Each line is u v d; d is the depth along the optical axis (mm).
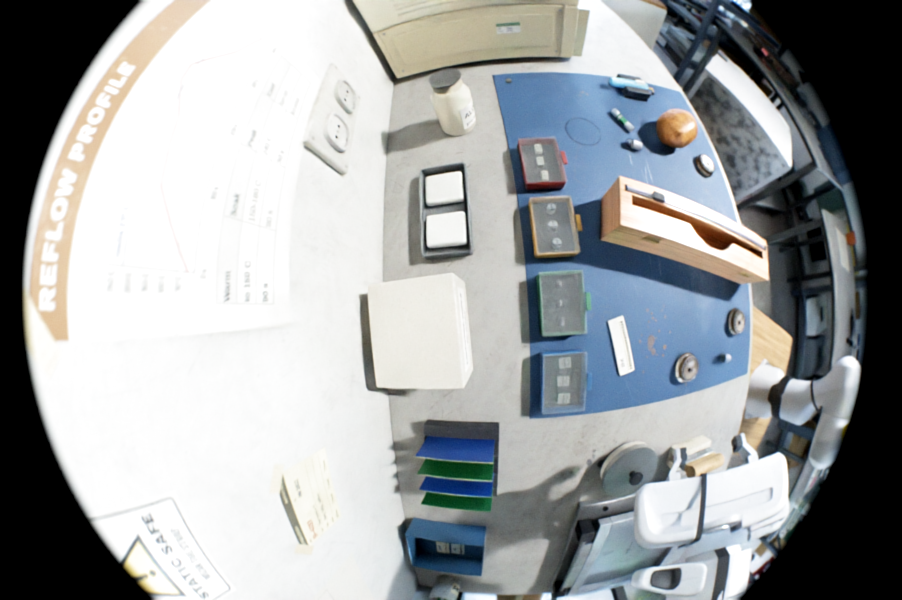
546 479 291
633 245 277
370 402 309
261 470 124
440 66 367
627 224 231
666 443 244
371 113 333
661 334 267
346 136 249
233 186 126
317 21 155
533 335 316
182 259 91
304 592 88
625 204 232
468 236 346
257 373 147
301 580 96
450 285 262
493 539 296
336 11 179
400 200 380
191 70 55
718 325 235
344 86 229
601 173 304
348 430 250
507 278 332
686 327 255
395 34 275
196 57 52
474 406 329
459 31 277
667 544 78
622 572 184
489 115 355
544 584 249
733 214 228
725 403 214
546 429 301
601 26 301
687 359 238
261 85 123
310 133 192
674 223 213
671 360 259
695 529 66
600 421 282
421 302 269
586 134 311
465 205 350
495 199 343
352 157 290
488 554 293
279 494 130
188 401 85
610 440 274
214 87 81
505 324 328
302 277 209
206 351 107
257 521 97
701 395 235
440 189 343
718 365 228
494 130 351
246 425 125
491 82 359
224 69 81
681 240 210
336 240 264
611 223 261
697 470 163
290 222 189
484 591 277
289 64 144
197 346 100
